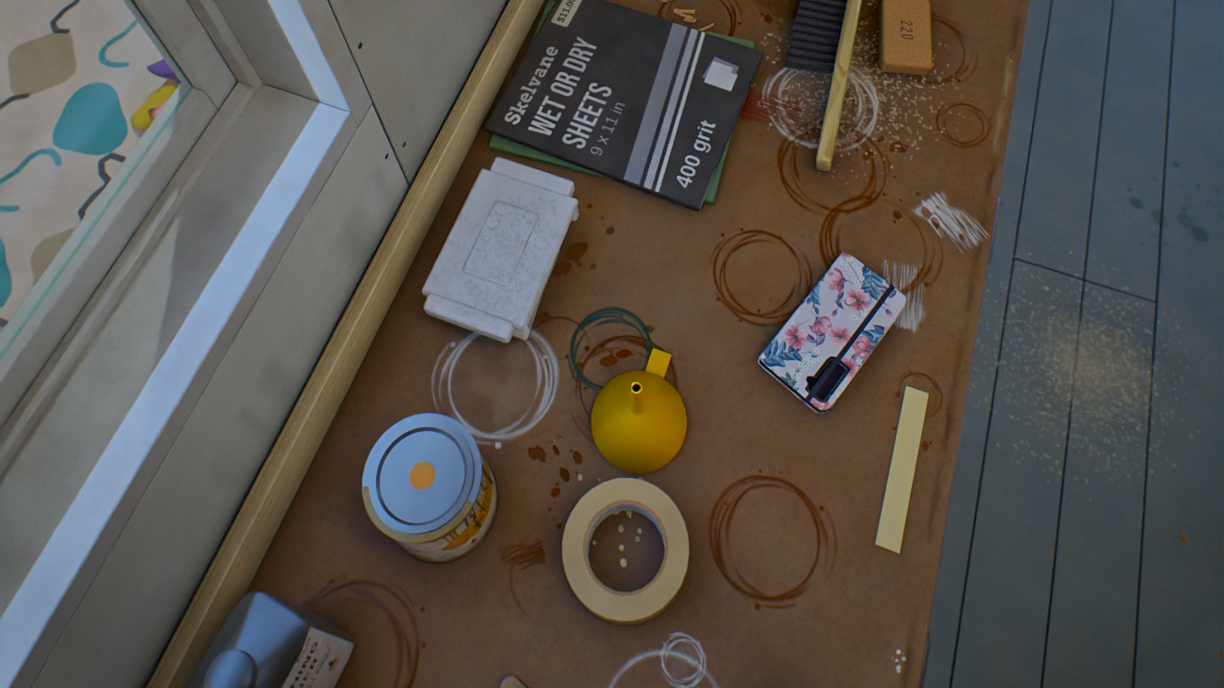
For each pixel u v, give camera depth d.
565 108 1.289
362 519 1.032
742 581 0.991
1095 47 2.409
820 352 1.100
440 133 1.213
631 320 1.145
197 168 0.946
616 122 1.275
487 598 0.989
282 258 0.937
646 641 0.964
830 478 1.043
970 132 1.273
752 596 0.983
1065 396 1.946
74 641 0.781
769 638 0.963
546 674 0.951
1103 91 2.345
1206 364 1.974
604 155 1.248
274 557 1.015
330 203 1.000
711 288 1.164
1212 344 1.996
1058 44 2.417
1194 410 1.925
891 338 1.125
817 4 1.374
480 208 1.157
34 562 0.766
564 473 1.053
